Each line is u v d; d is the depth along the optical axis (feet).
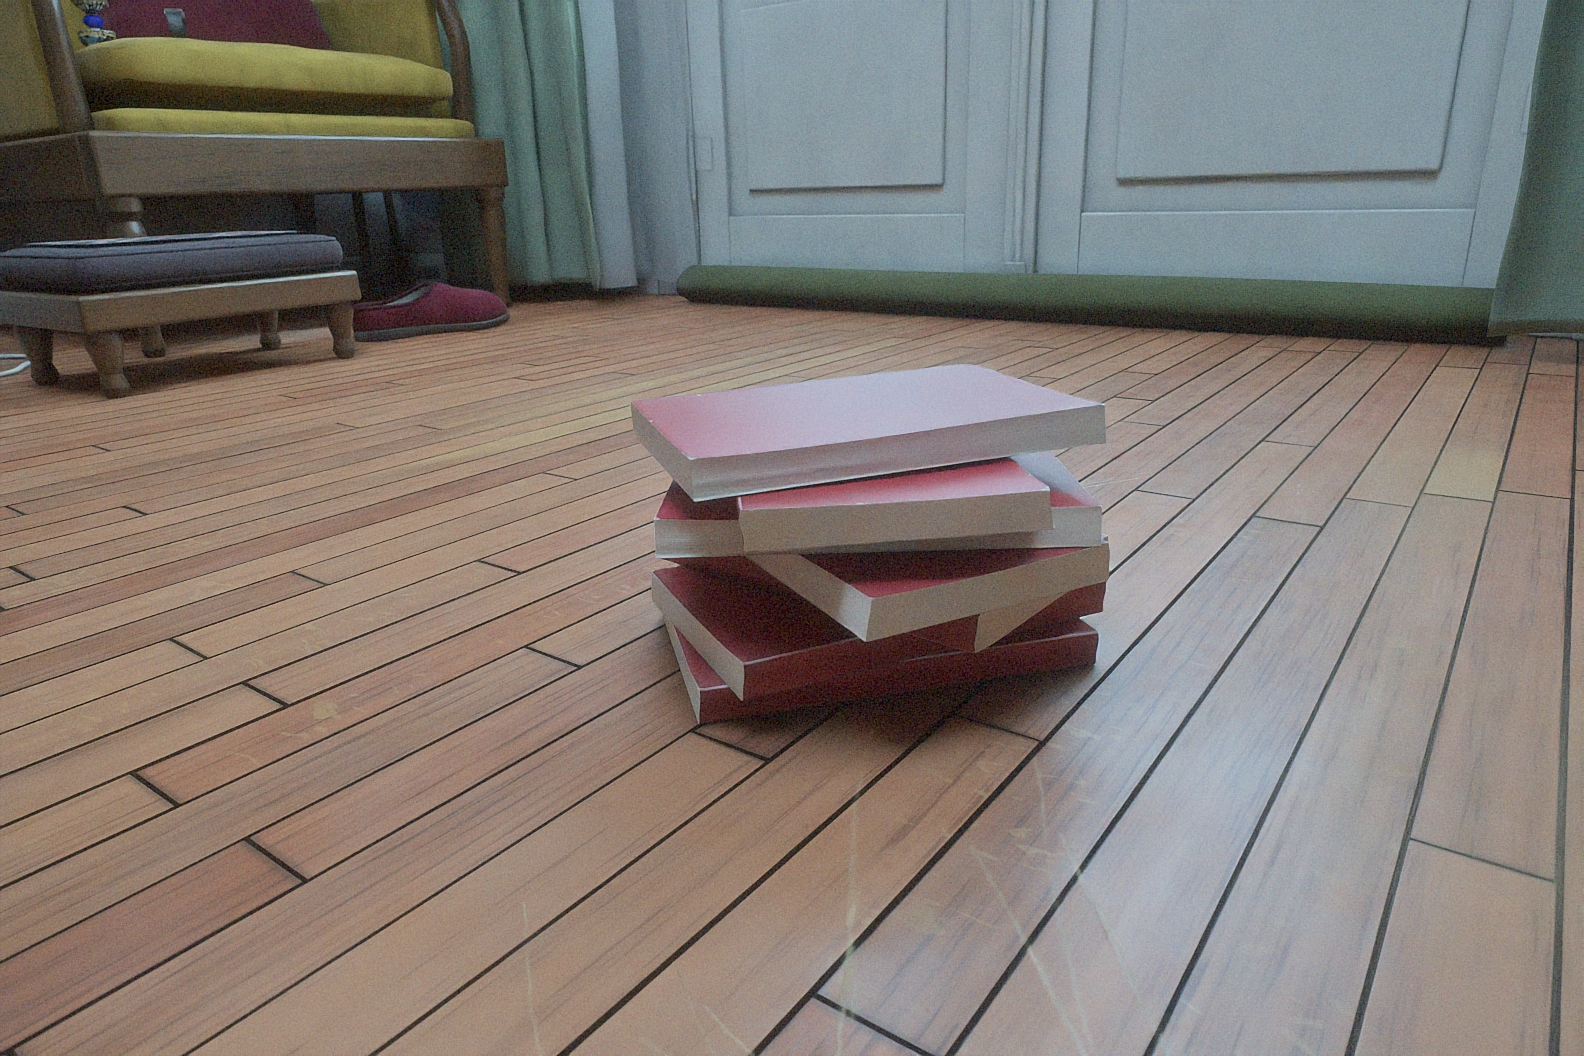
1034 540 1.310
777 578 1.378
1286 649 1.491
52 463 2.817
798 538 1.194
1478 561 1.819
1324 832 1.080
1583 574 1.726
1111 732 1.287
